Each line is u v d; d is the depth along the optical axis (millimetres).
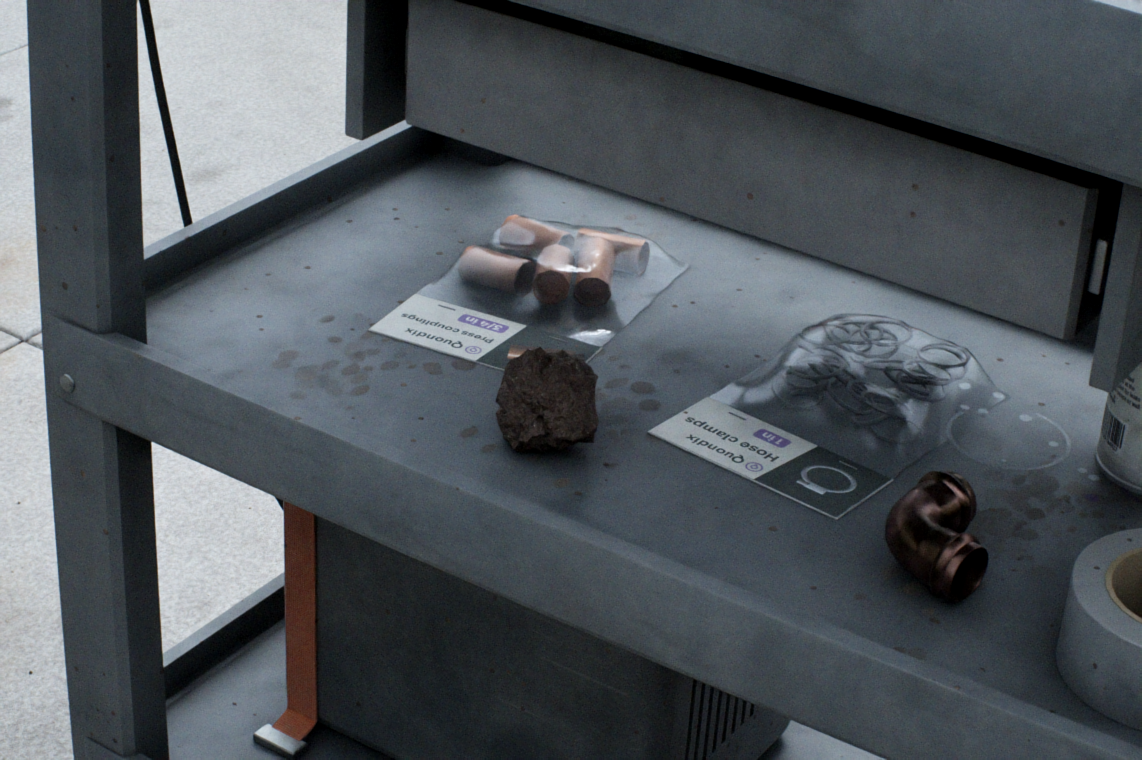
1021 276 1005
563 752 1435
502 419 1298
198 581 1990
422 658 1475
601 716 1403
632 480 1279
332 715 1550
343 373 1367
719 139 1070
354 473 1250
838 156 1036
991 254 1010
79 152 1285
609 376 1380
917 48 955
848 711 1116
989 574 1213
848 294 1492
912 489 1227
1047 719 1057
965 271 1021
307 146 2812
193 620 1939
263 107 2913
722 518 1249
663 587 1154
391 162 1616
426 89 1159
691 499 1265
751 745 1529
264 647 1652
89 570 1429
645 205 1594
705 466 1296
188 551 2030
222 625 1625
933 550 1175
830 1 970
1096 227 984
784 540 1233
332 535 1478
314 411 1326
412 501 1233
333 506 1270
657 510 1253
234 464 1305
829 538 1237
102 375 1343
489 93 1137
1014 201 993
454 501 1215
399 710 1508
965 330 1457
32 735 1788
